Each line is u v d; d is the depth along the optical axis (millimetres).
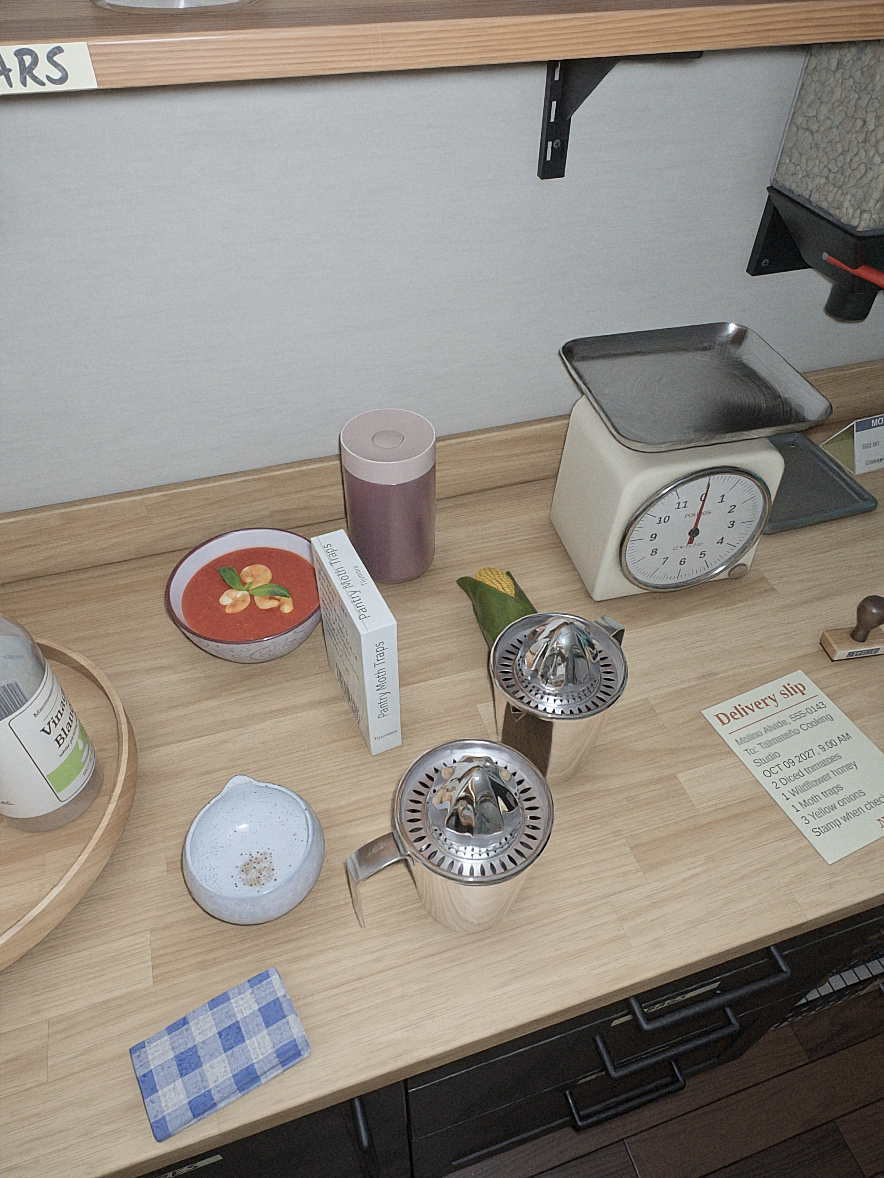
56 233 655
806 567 899
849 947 880
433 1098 752
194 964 588
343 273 755
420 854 517
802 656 806
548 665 602
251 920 572
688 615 844
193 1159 650
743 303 930
